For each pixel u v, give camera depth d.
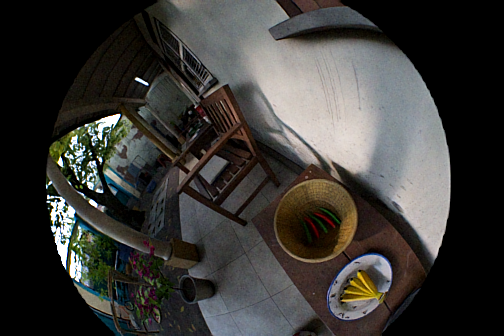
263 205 1.034
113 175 3.669
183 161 2.692
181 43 0.459
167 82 3.300
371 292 0.107
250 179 1.285
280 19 0.103
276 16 0.096
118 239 0.496
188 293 0.640
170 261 0.817
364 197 0.394
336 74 0.171
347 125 0.273
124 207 2.293
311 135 0.487
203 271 0.930
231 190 0.785
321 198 0.379
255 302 0.589
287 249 0.293
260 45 0.243
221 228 1.123
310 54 0.172
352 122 0.247
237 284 0.732
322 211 0.360
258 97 0.586
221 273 0.846
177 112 4.310
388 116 0.123
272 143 1.010
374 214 0.247
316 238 0.324
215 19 0.163
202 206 1.462
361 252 0.219
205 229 1.221
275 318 0.453
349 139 0.305
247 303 0.603
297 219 0.394
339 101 0.235
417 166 0.088
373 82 0.101
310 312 0.389
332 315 0.145
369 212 0.262
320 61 0.172
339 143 0.363
